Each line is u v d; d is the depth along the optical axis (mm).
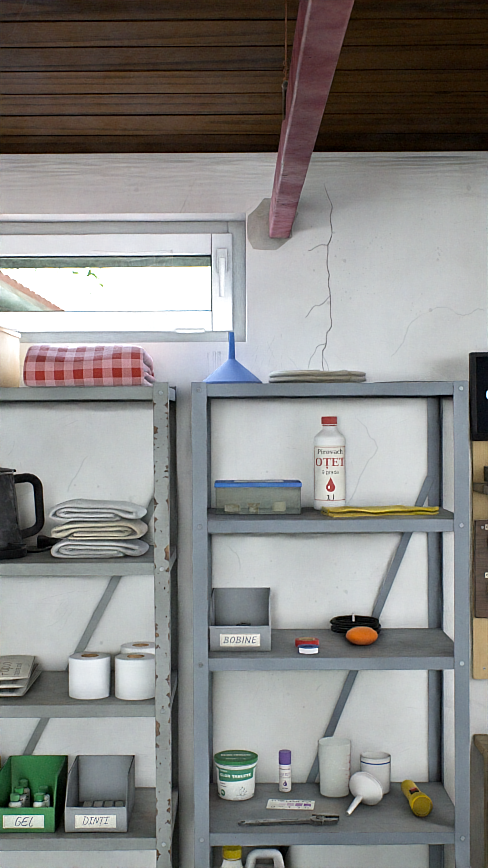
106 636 3274
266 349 3263
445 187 3257
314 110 1900
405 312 3262
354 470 3268
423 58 2835
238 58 2832
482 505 3257
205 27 2716
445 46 2790
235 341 3392
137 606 3273
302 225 3258
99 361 2848
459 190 3257
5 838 2878
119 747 3278
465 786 2873
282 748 3278
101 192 3257
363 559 3271
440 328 3262
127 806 2937
